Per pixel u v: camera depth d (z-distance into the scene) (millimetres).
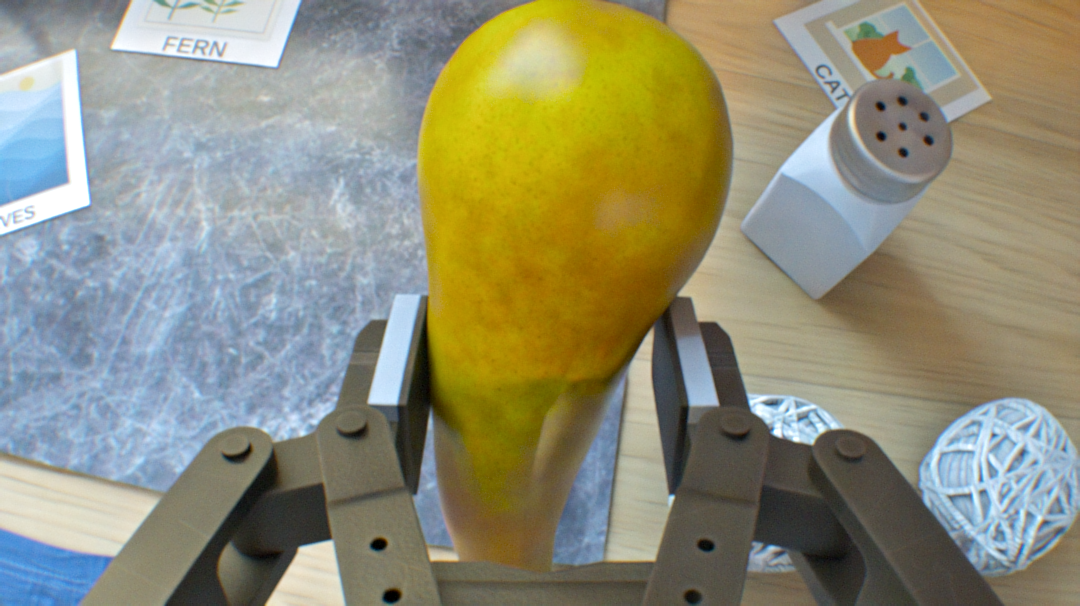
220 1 369
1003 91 399
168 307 323
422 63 368
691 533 113
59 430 303
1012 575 320
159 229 333
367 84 363
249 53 362
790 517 136
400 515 115
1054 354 354
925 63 397
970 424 311
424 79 366
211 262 331
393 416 145
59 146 339
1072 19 422
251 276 330
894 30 401
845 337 348
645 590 112
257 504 130
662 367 168
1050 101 400
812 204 304
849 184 282
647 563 117
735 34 392
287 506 133
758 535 141
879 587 117
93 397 309
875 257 361
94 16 364
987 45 407
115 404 309
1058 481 288
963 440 304
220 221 337
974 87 395
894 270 360
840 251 310
